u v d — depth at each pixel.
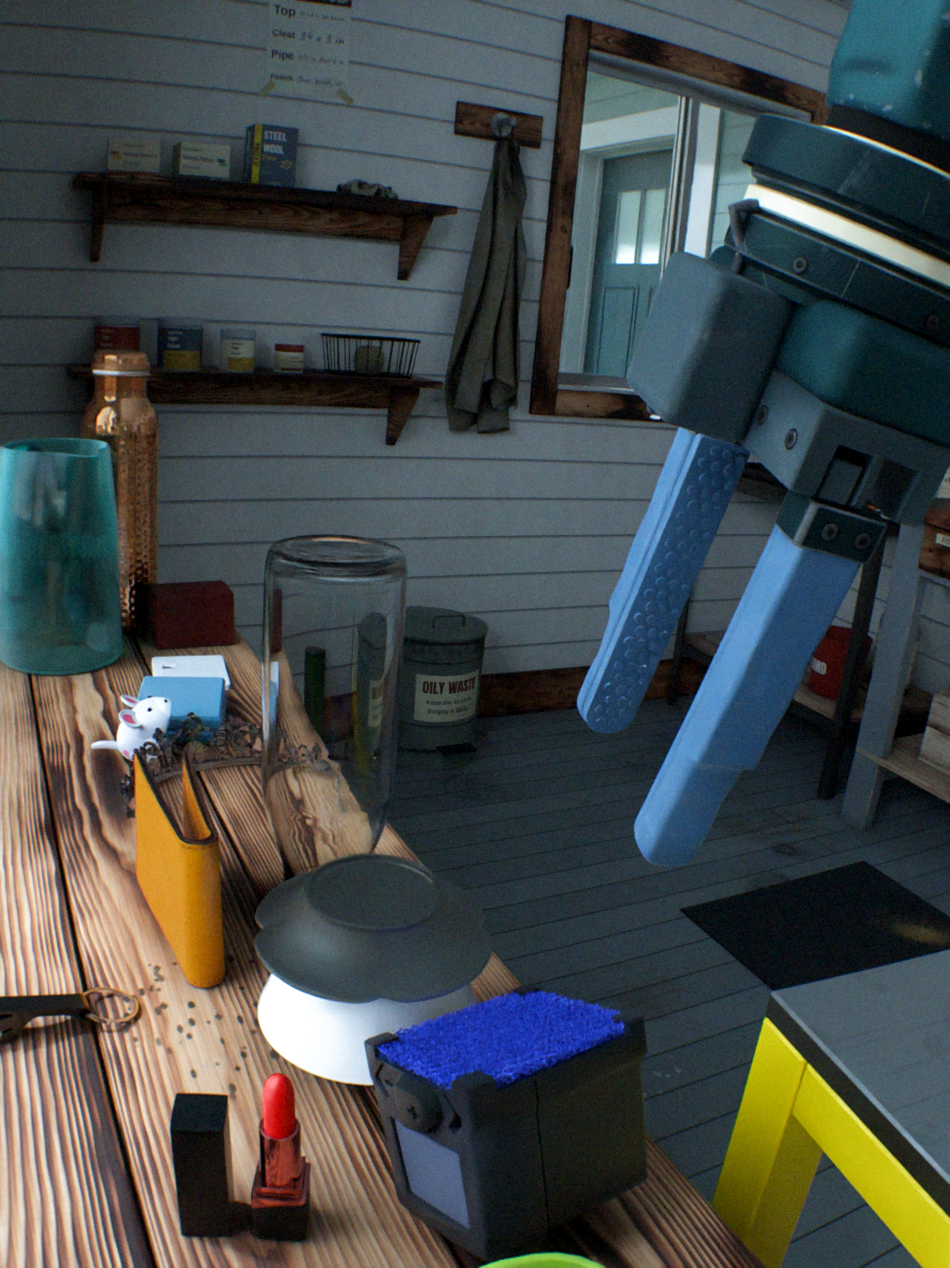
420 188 2.542
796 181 0.202
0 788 0.643
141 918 0.525
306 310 2.521
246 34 2.209
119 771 0.688
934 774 2.474
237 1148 0.381
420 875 0.440
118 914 0.526
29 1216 0.331
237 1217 0.347
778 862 2.435
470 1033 0.366
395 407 2.661
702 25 2.729
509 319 2.646
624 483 3.138
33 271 2.186
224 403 2.488
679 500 0.283
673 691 3.402
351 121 2.400
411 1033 0.375
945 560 2.295
